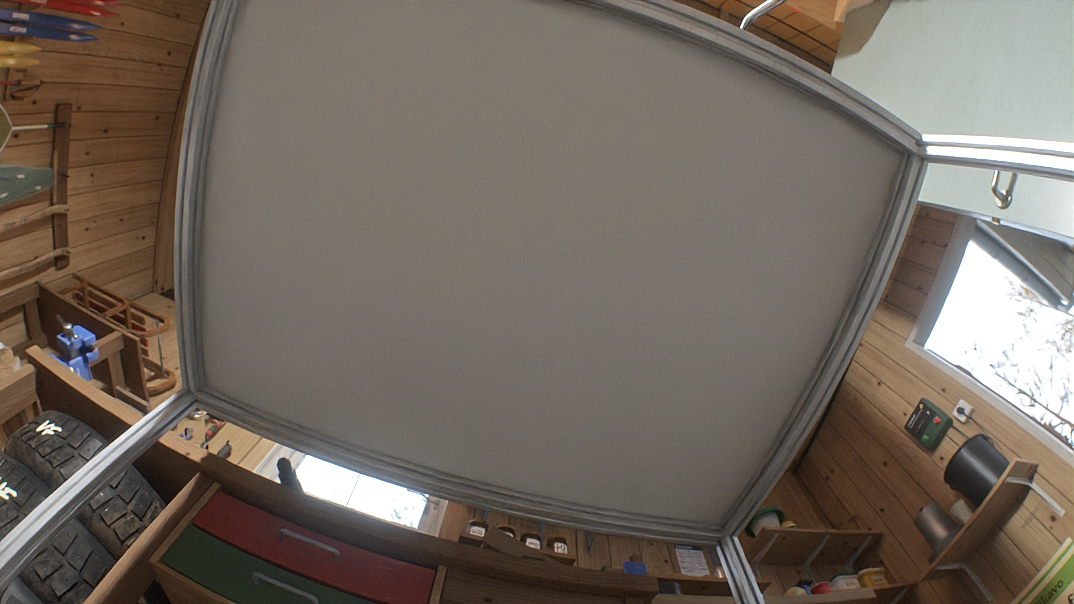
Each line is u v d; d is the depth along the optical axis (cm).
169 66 172.6
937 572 111.1
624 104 50.3
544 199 54.4
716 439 66.3
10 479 37.3
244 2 44.5
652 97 49.9
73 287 135.4
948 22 79.3
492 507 67.3
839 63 140.2
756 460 67.9
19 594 25.8
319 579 62.0
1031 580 74.9
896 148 49.6
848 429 221.1
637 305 58.8
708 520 72.8
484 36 47.7
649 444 66.5
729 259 56.5
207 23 42.4
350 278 58.2
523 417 65.0
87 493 35.7
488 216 55.2
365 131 51.6
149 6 136.9
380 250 56.8
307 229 55.9
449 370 62.6
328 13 46.0
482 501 67.8
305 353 62.3
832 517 206.0
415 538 75.8
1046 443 93.5
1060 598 53.3
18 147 93.0
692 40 46.2
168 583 49.3
